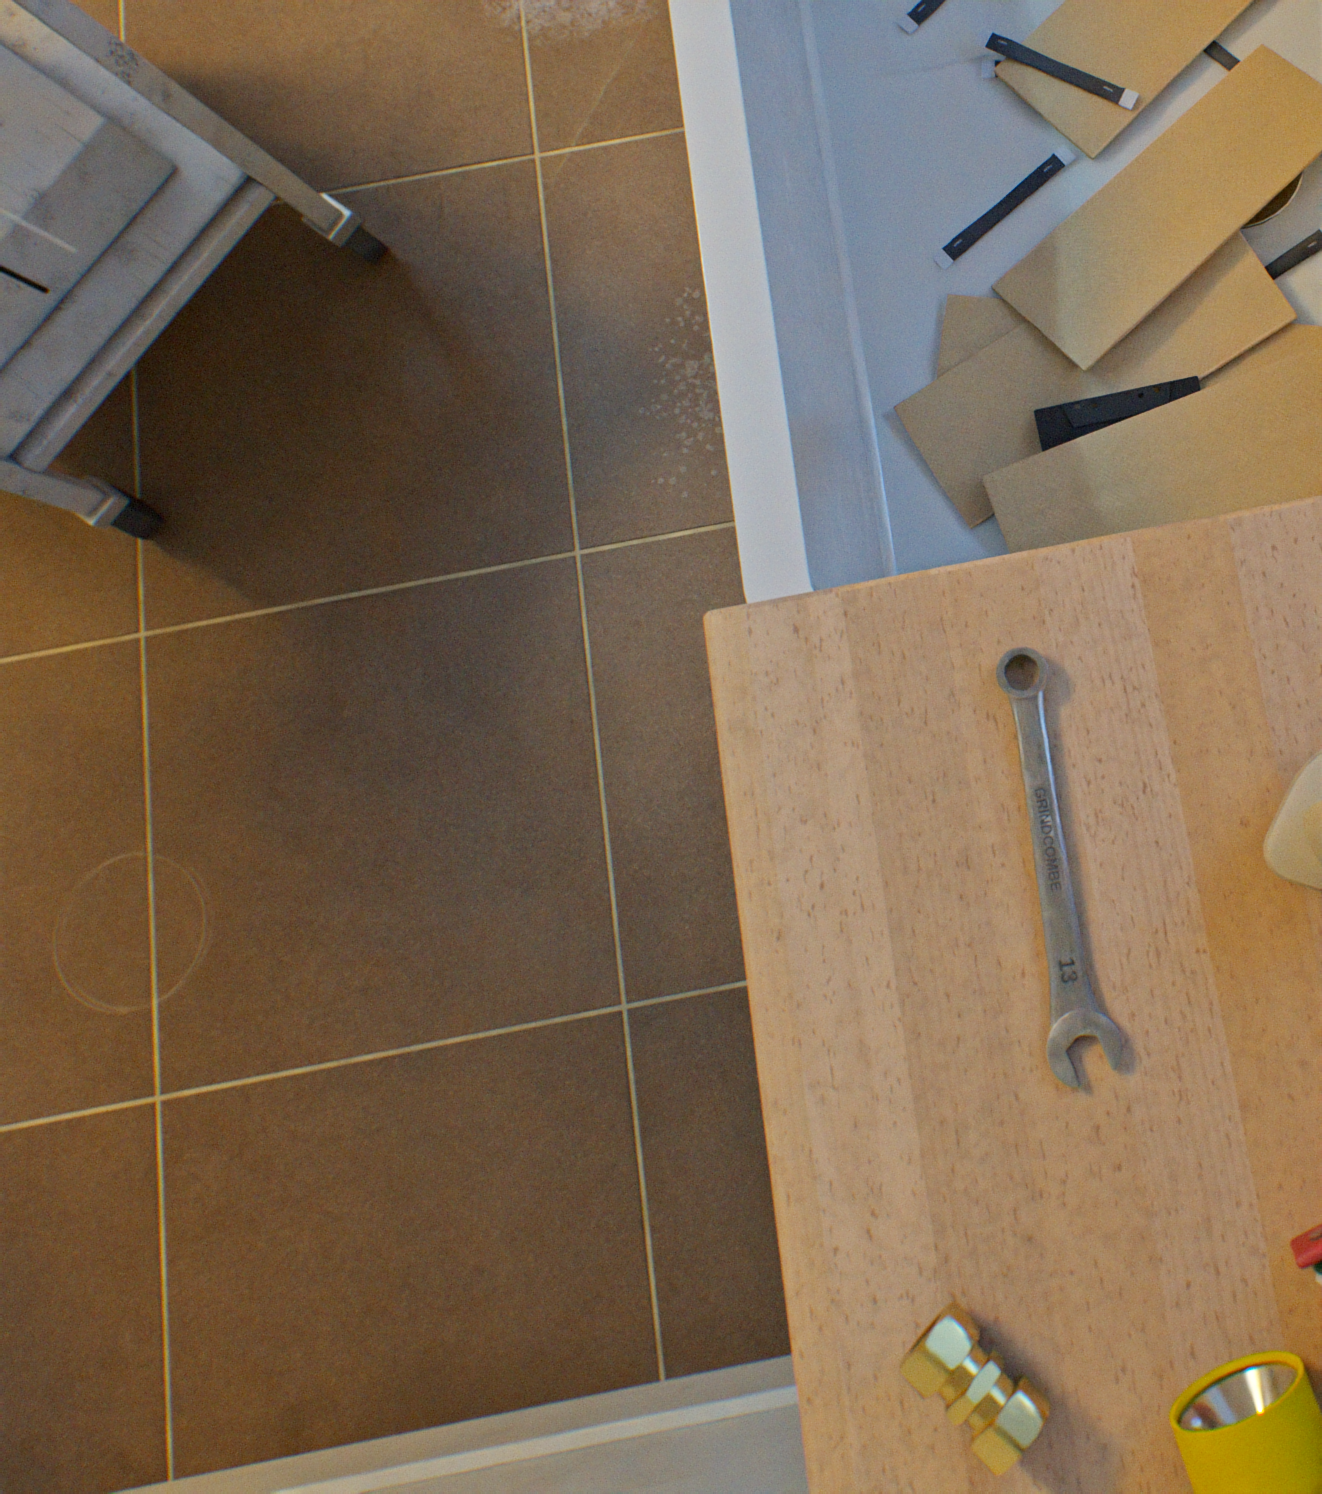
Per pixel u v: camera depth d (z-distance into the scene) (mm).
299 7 1728
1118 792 629
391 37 1718
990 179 970
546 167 1678
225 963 1486
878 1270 588
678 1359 1398
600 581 1568
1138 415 904
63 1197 1439
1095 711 637
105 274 1418
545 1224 1426
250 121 1696
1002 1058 606
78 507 1478
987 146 976
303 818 1517
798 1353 582
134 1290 1419
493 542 1580
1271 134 946
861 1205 594
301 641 1559
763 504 699
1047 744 628
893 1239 591
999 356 928
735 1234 1422
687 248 1653
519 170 1677
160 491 1598
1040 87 972
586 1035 1465
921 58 991
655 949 1482
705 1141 1441
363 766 1528
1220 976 612
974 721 637
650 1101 1450
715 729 1531
